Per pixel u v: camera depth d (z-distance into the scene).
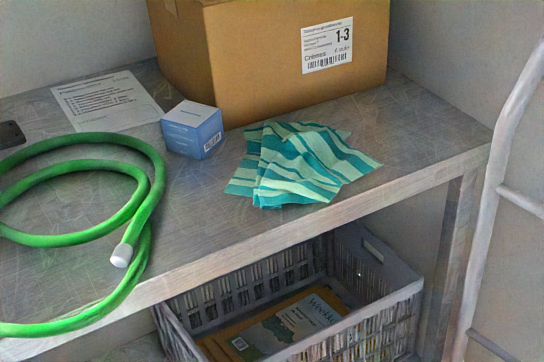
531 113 1.059
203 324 1.634
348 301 1.734
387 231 1.595
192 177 0.975
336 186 0.966
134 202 0.875
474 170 1.142
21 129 1.056
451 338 1.570
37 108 1.103
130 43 1.212
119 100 1.124
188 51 1.026
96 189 0.950
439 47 1.165
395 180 0.986
